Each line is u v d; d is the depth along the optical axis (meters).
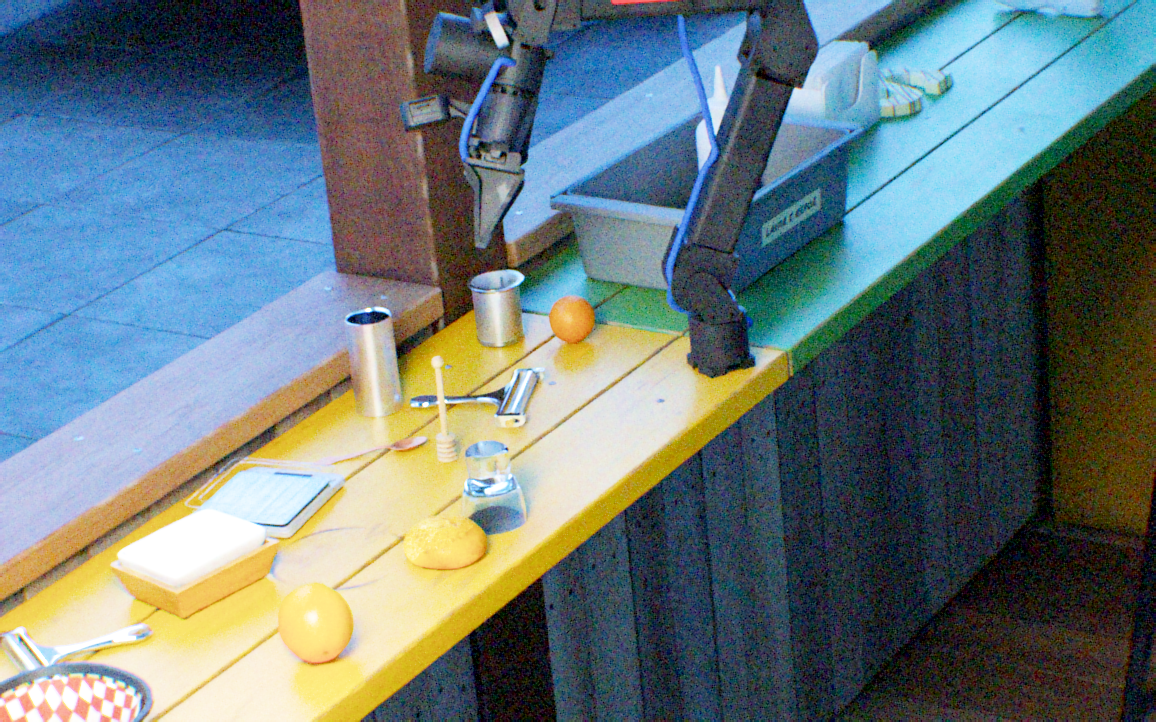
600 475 2.925
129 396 3.085
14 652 2.666
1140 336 4.637
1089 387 4.720
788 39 2.975
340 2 3.214
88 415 3.050
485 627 3.477
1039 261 4.727
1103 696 4.329
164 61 7.702
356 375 3.092
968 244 4.492
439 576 2.757
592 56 7.400
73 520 2.825
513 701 3.553
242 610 2.731
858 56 3.760
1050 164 3.686
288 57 7.634
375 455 3.017
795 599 4.167
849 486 4.261
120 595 2.781
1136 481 4.741
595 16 2.956
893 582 4.433
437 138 3.256
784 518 4.107
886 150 3.714
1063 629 4.522
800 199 3.397
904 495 4.421
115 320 6.058
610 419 3.045
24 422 5.619
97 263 6.372
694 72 3.032
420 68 3.211
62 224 6.620
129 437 2.989
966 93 3.887
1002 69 3.964
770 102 3.015
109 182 6.854
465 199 3.318
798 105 3.692
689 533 3.885
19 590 2.802
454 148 3.286
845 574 4.290
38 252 6.468
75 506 2.850
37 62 7.799
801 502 4.141
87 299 6.181
